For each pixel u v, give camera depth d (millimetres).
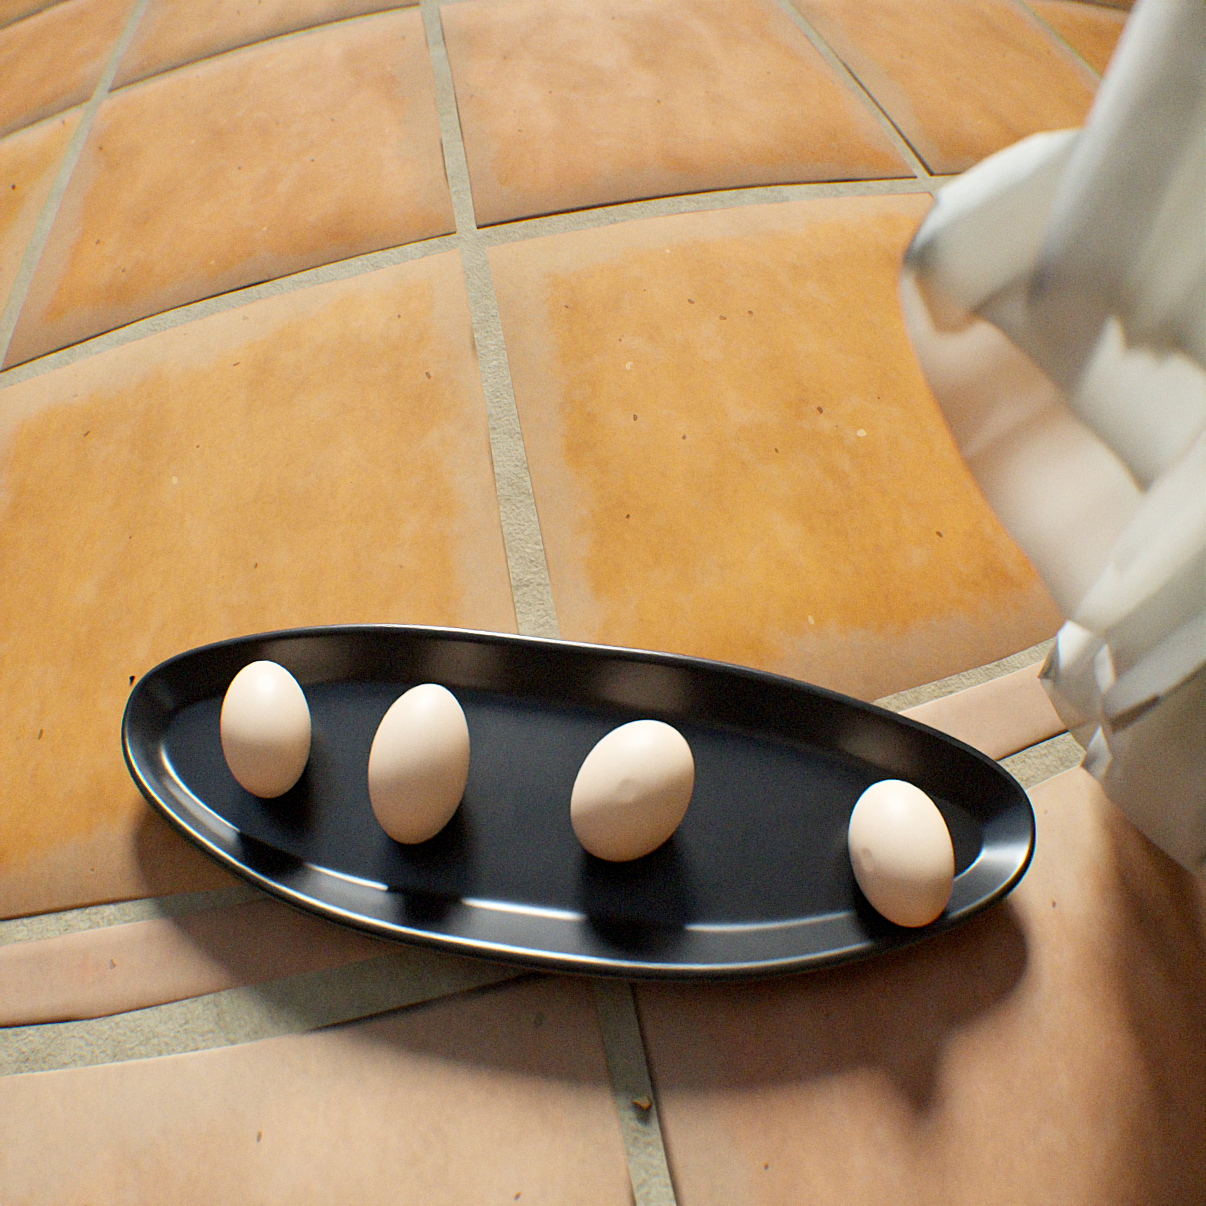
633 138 640
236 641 370
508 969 325
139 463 461
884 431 478
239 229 584
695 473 458
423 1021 311
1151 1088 286
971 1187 274
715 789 354
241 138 661
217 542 430
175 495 447
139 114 708
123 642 397
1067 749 373
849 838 324
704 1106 296
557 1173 283
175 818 324
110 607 408
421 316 523
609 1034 312
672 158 625
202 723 364
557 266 551
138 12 878
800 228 583
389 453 463
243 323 524
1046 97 749
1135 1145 274
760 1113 294
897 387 498
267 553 426
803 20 796
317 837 339
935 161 648
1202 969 310
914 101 707
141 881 333
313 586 416
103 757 363
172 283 553
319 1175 277
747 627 408
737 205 595
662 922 324
